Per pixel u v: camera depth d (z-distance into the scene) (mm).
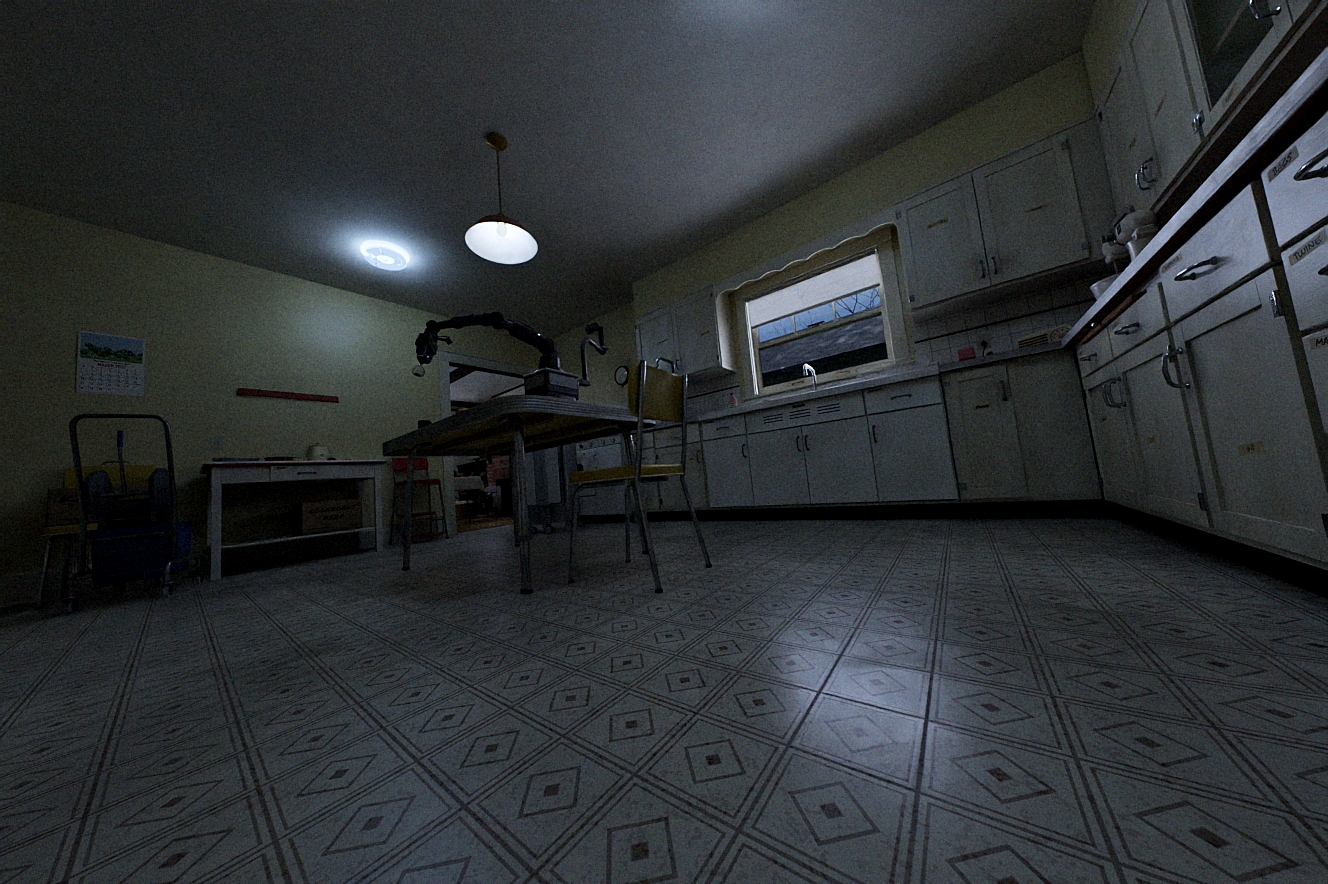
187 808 518
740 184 2925
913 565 1371
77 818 517
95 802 545
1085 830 379
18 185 2340
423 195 2743
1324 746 451
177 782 572
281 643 1157
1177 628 757
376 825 463
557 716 653
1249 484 869
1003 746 497
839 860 373
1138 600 904
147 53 1753
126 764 627
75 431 1949
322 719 711
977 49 2088
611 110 2249
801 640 856
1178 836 365
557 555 2270
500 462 7747
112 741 700
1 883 428
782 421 2841
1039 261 2223
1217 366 910
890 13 1882
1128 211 1509
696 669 770
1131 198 1842
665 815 441
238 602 1792
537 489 3425
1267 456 805
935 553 1512
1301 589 883
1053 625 818
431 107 2132
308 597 1759
